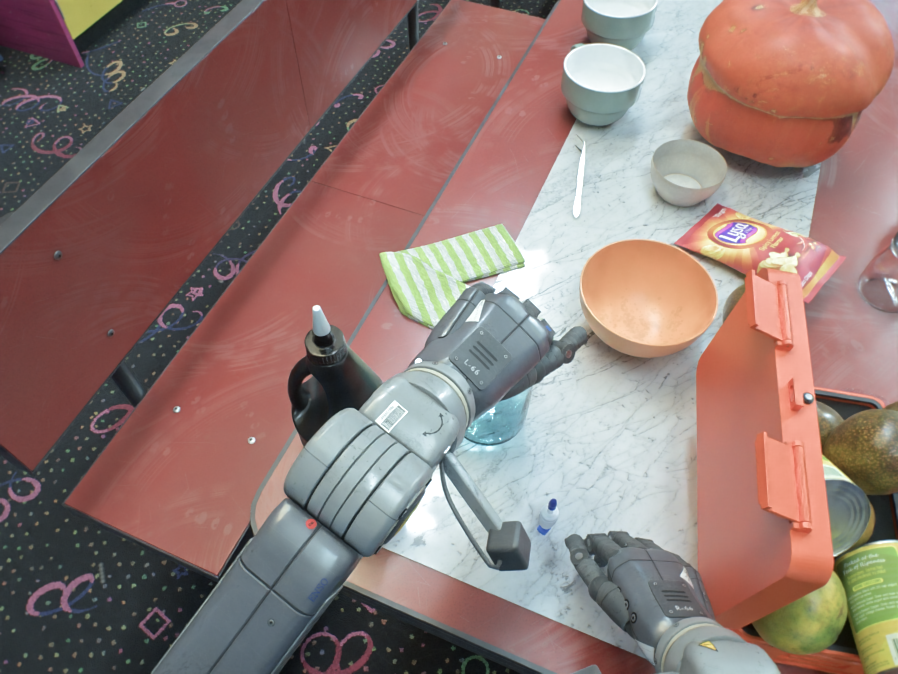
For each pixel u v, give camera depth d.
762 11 0.876
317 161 2.097
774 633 0.551
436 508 0.710
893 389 0.791
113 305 0.943
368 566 0.678
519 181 0.980
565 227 0.929
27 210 0.780
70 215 0.821
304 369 0.550
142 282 0.984
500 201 0.958
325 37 1.223
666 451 0.746
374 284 1.250
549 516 0.655
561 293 0.866
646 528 0.698
